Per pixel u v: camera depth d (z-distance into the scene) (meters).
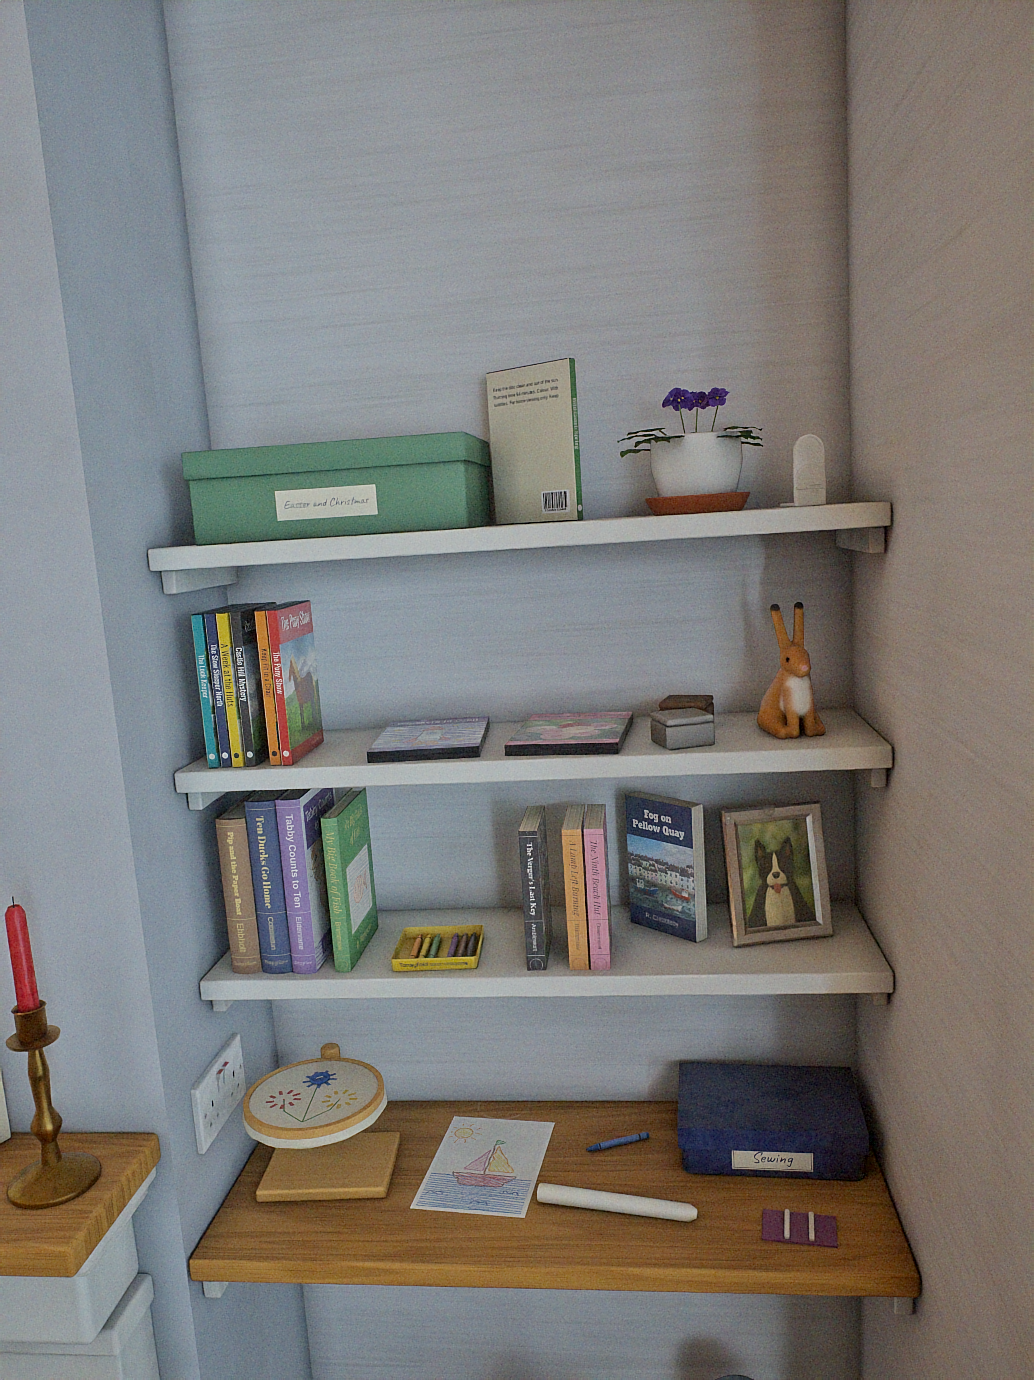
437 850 1.541
